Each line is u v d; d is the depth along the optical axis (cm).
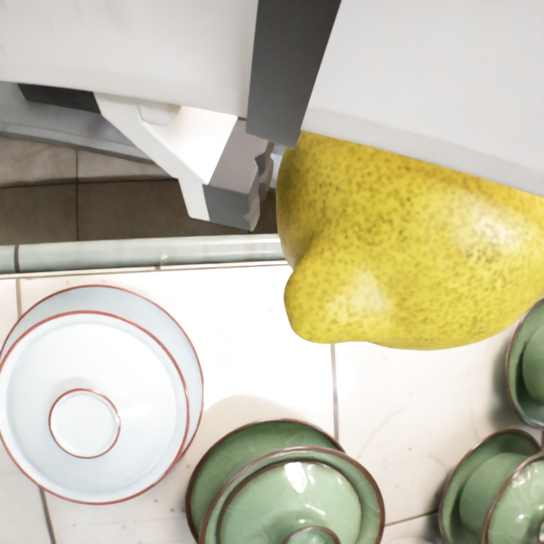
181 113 8.4
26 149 101.4
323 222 9.3
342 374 32.3
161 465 23.0
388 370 33.2
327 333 9.0
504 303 9.0
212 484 28.7
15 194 100.7
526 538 27.5
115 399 21.4
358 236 8.7
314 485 24.2
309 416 31.6
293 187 10.1
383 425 33.0
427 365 34.0
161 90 5.7
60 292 25.9
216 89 5.4
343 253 8.9
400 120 5.0
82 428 20.0
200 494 28.2
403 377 33.5
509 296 8.9
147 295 29.1
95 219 105.6
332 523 23.8
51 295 25.7
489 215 8.1
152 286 29.2
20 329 25.5
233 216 10.0
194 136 8.7
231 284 30.4
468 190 8.0
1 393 21.0
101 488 21.8
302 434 30.0
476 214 8.1
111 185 106.6
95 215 105.6
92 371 21.2
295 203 10.0
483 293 8.7
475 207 8.1
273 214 116.4
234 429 28.1
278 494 23.6
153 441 22.2
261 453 27.7
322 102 5.1
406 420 33.5
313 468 24.8
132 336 22.8
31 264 27.2
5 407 21.1
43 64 5.6
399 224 8.4
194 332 29.8
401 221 8.3
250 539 22.9
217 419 30.0
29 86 79.8
